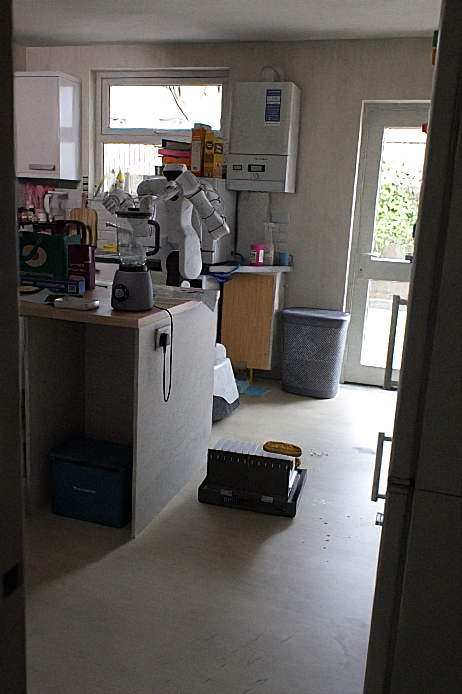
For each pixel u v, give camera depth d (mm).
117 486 2593
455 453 1436
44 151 4941
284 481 2768
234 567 2404
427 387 1428
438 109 1312
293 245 4795
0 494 533
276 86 4282
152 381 2549
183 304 2764
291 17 3965
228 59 4681
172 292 3026
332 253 4715
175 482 2938
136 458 2490
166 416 2737
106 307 2566
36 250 2898
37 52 5146
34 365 2607
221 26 4252
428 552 1500
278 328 4830
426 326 1404
